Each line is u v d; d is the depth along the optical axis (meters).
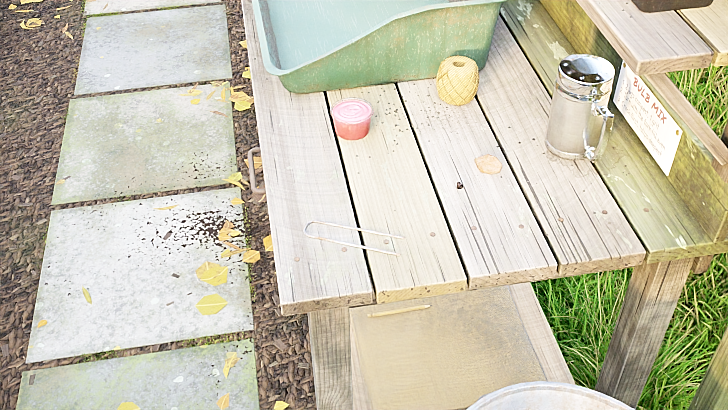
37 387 1.960
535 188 1.221
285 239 1.148
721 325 1.941
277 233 1.157
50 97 2.912
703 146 1.130
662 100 1.216
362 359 1.679
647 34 0.920
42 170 2.597
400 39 1.362
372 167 1.266
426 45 1.383
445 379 1.637
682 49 0.895
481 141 1.310
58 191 2.512
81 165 2.608
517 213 1.179
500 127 1.338
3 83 2.988
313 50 1.525
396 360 1.676
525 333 1.715
